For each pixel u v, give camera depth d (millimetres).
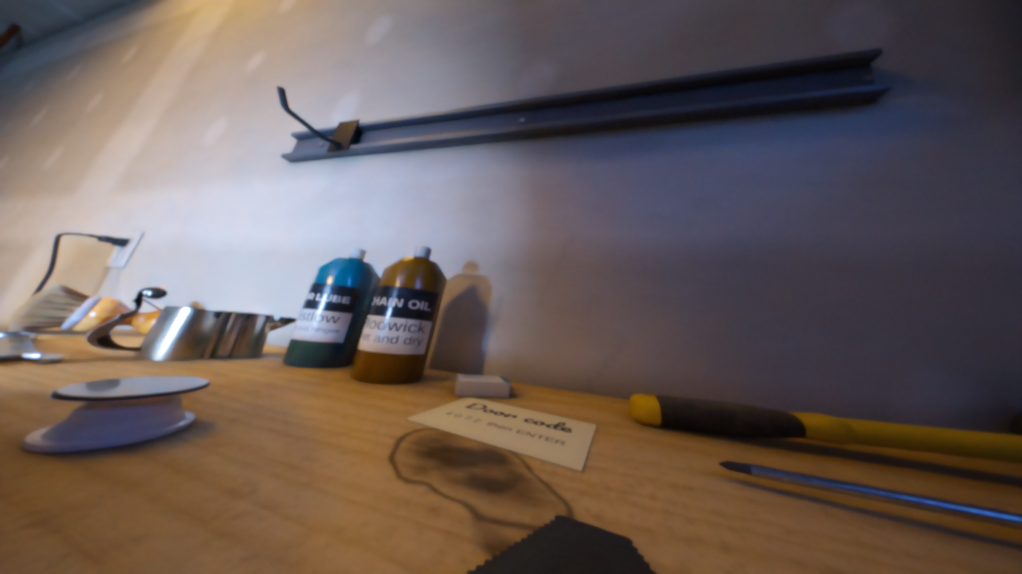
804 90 313
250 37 761
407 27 574
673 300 287
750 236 287
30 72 1268
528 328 317
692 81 342
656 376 270
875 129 288
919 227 253
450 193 408
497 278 347
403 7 603
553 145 387
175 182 625
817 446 178
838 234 268
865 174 277
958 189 254
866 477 136
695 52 374
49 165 854
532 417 176
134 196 654
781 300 263
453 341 336
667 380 267
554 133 386
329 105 560
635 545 74
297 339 269
